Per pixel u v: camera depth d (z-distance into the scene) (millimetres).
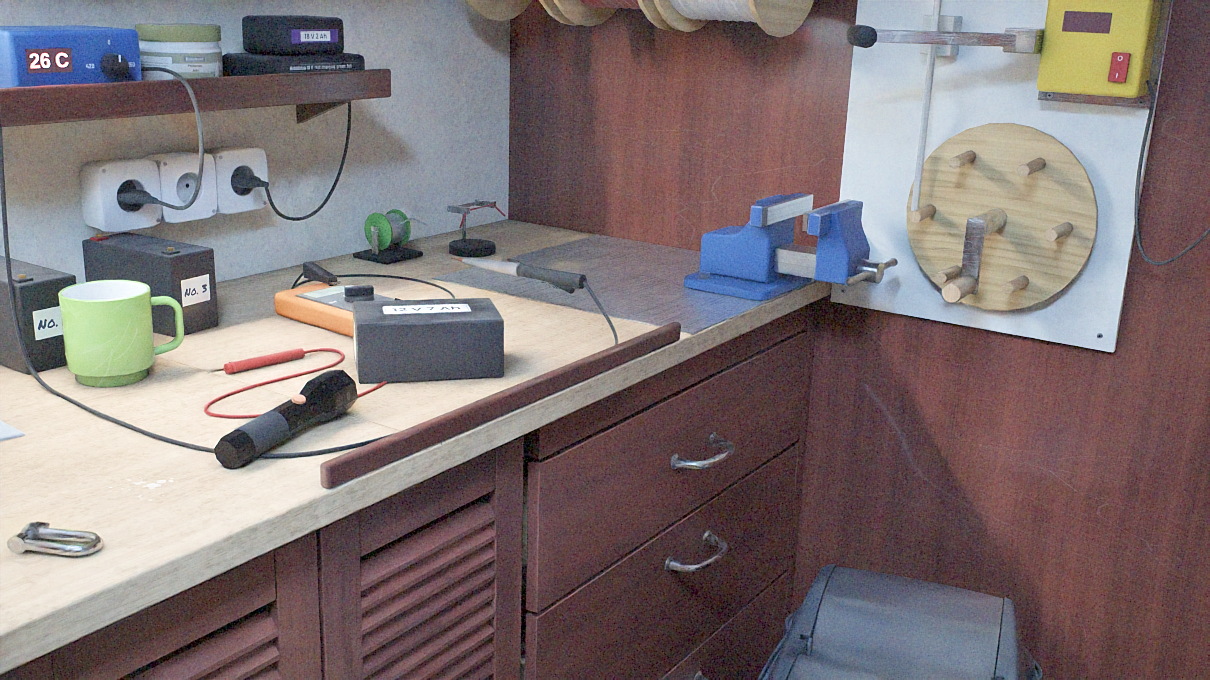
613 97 1913
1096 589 1650
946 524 1754
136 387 1179
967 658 1386
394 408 1146
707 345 1461
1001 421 1672
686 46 1819
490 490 1183
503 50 1990
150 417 1101
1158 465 1566
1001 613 1444
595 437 1326
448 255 1794
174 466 994
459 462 1092
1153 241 1508
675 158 1874
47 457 1003
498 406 1125
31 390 1160
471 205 1820
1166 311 1518
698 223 1877
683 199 1882
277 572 960
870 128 1669
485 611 1223
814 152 1740
